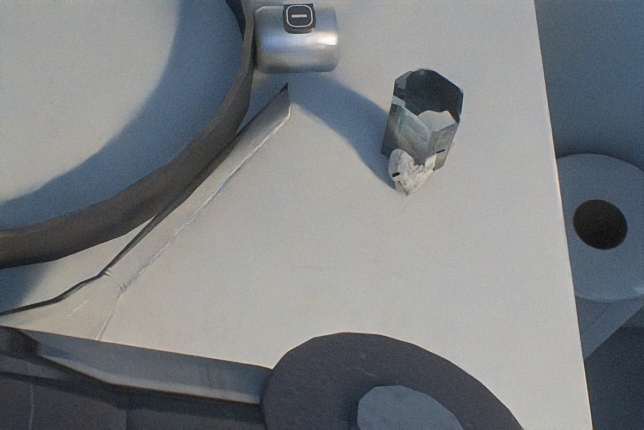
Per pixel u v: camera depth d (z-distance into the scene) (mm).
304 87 373
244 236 343
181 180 337
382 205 352
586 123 767
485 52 386
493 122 371
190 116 364
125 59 374
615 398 1183
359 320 332
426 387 54
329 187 354
